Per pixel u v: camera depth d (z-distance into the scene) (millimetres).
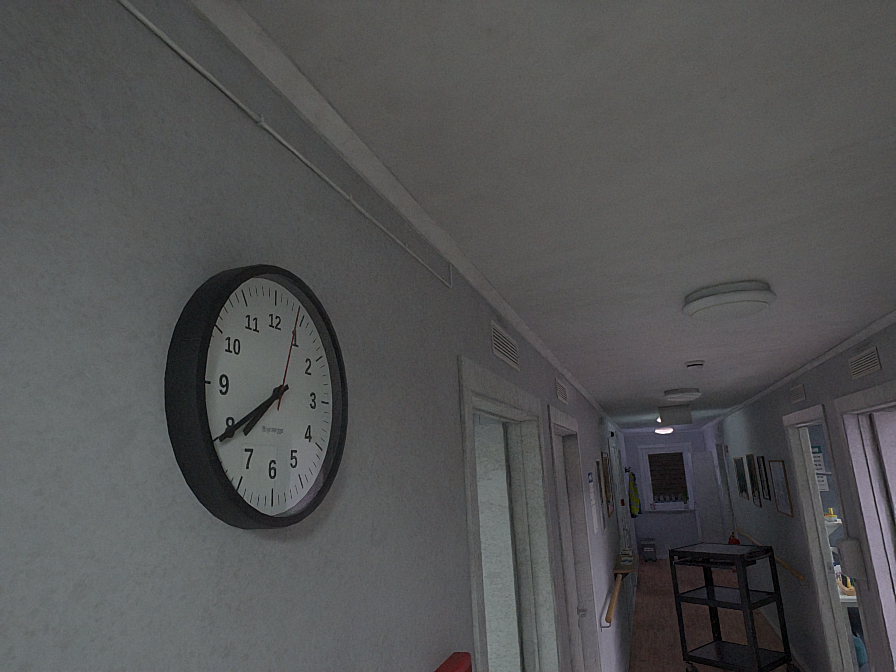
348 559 836
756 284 1926
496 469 2396
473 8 723
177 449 550
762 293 1906
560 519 2652
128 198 538
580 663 3327
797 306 2297
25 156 448
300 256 813
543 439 2477
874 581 3144
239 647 604
